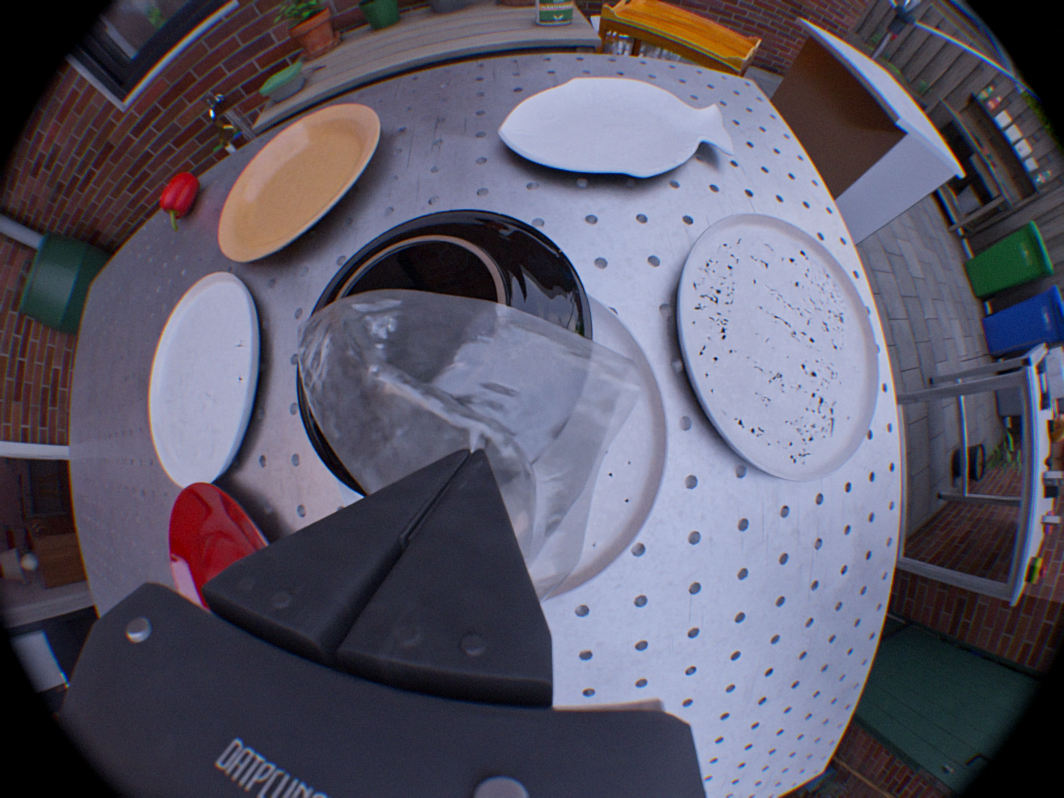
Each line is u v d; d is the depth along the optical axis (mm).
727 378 242
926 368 1030
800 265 256
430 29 414
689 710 211
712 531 237
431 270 221
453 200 279
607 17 672
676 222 272
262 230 277
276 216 279
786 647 215
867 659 199
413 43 403
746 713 205
